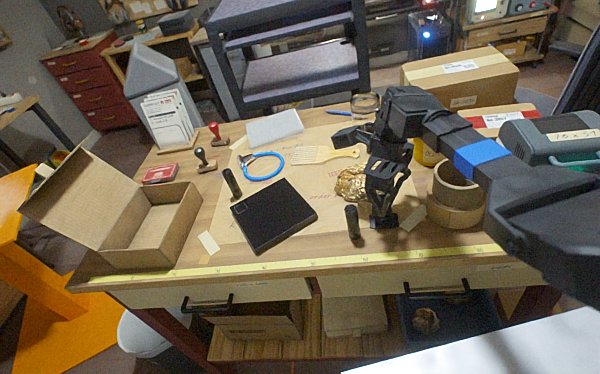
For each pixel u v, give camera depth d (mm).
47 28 2832
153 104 964
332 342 1051
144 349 1267
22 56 2581
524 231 247
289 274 617
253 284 675
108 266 723
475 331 979
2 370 1575
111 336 1564
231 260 659
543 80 2308
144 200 814
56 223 628
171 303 758
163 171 924
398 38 2859
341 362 1269
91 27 2919
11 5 2544
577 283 213
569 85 931
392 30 2815
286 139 932
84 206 681
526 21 2207
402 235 612
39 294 1515
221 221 747
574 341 511
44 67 2758
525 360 507
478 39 2303
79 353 1536
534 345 519
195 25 2632
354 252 608
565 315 540
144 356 1125
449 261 561
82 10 2821
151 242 743
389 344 1009
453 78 774
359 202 695
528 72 2421
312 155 844
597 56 851
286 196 732
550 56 2511
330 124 938
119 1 2669
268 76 1760
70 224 646
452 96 782
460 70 792
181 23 2487
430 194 607
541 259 232
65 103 2919
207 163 891
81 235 653
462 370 516
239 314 1190
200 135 1062
